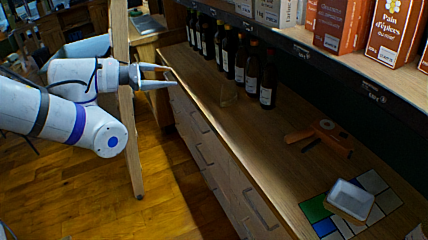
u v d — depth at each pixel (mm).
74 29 4537
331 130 740
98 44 1804
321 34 441
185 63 1302
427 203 513
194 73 1195
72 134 451
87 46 1810
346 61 407
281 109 907
